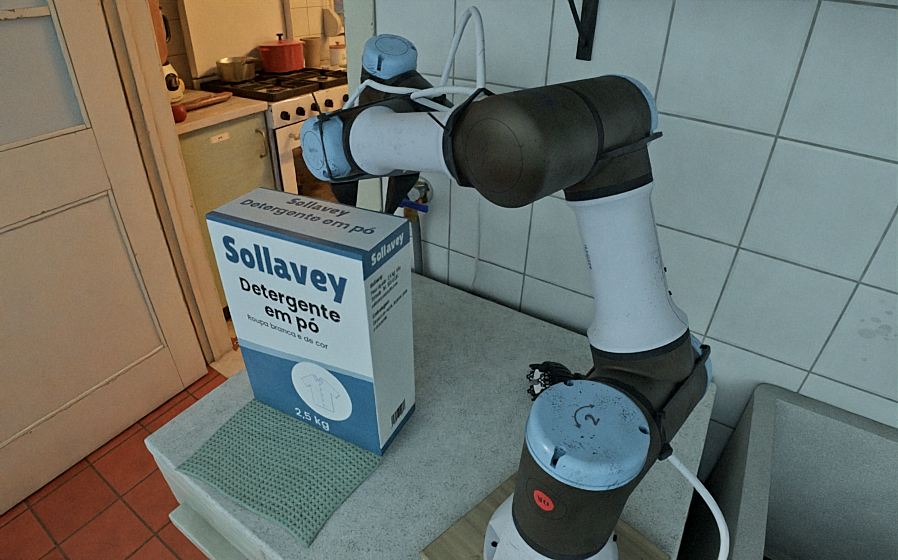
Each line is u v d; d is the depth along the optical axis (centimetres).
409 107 48.8
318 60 253.7
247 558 53.8
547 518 34.8
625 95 35.6
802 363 62.4
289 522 48.5
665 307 39.5
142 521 130.1
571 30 60.0
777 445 66.3
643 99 36.9
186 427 58.4
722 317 66.1
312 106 203.1
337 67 249.1
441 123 32.3
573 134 30.4
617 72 59.4
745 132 54.4
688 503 51.3
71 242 126.0
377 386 50.3
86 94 117.3
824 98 48.4
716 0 49.9
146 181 139.4
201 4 199.1
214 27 207.9
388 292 47.8
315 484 52.6
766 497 50.5
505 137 29.4
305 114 202.8
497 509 46.3
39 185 114.2
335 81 214.0
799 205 54.5
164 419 162.7
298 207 50.0
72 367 135.7
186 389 175.5
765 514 48.7
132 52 126.6
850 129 48.3
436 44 71.2
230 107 178.3
